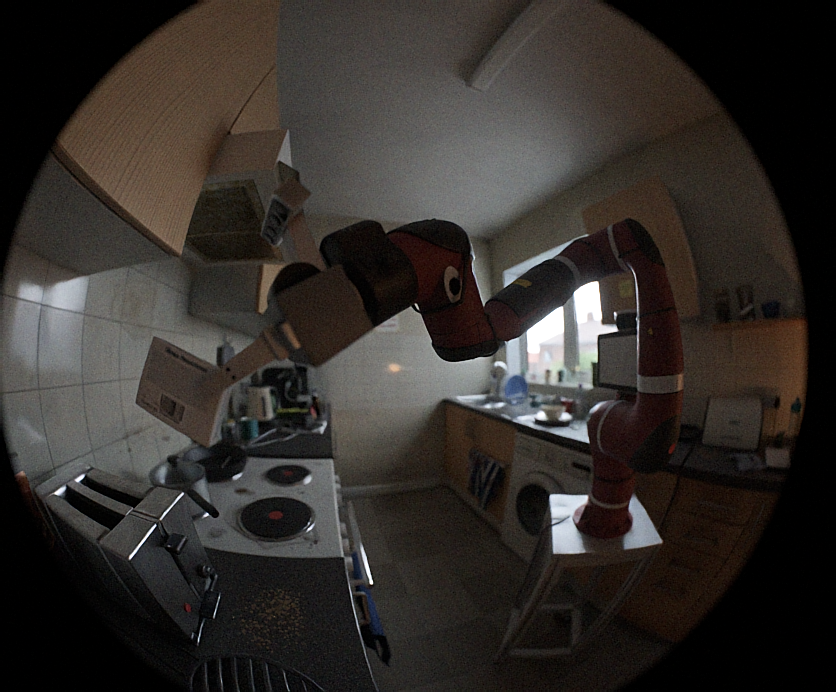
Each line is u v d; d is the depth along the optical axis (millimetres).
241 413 1398
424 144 1221
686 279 554
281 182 430
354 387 2126
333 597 252
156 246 240
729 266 386
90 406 239
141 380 142
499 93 737
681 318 632
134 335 435
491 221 2156
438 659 464
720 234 390
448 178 1568
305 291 171
